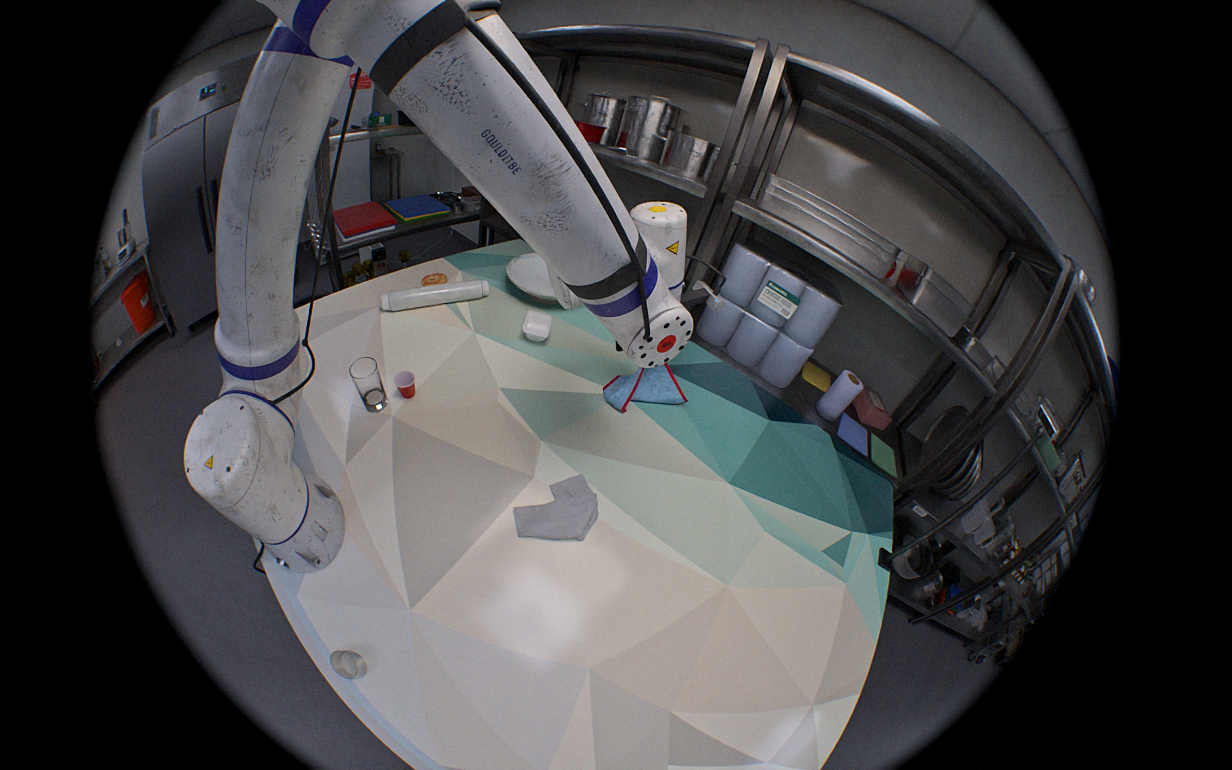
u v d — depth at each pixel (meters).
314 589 0.263
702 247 1.533
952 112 0.460
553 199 0.221
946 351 0.573
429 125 0.158
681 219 0.479
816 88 0.709
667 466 0.675
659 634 0.385
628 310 0.343
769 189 0.837
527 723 0.220
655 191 1.558
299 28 0.052
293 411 0.334
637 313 0.351
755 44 0.579
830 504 0.655
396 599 0.324
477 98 0.147
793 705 0.240
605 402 0.784
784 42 0.806
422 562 0.391
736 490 0.655
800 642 0.361
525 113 0.168
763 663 0.333
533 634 0.352
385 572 0.351
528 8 1.375
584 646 0.352
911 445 0.997
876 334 1.117
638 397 0.796
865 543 0.557
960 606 0.518
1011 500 0.539
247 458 0.188
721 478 0.676
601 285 0.304
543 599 0.404
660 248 0.501
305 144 0.182
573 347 0.918
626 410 0.776
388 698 0.176
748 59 0.746
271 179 0.166
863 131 0.798
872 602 0.412
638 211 0.497
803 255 1.229
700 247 1.539
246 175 0.137
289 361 0.311
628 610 0.415
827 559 0.523
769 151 1.125
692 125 1.278
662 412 0.802
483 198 1.603
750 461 0.732
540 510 0.529
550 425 0.691
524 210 0.226
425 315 0.864
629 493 0.603
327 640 0.205
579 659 0.332
